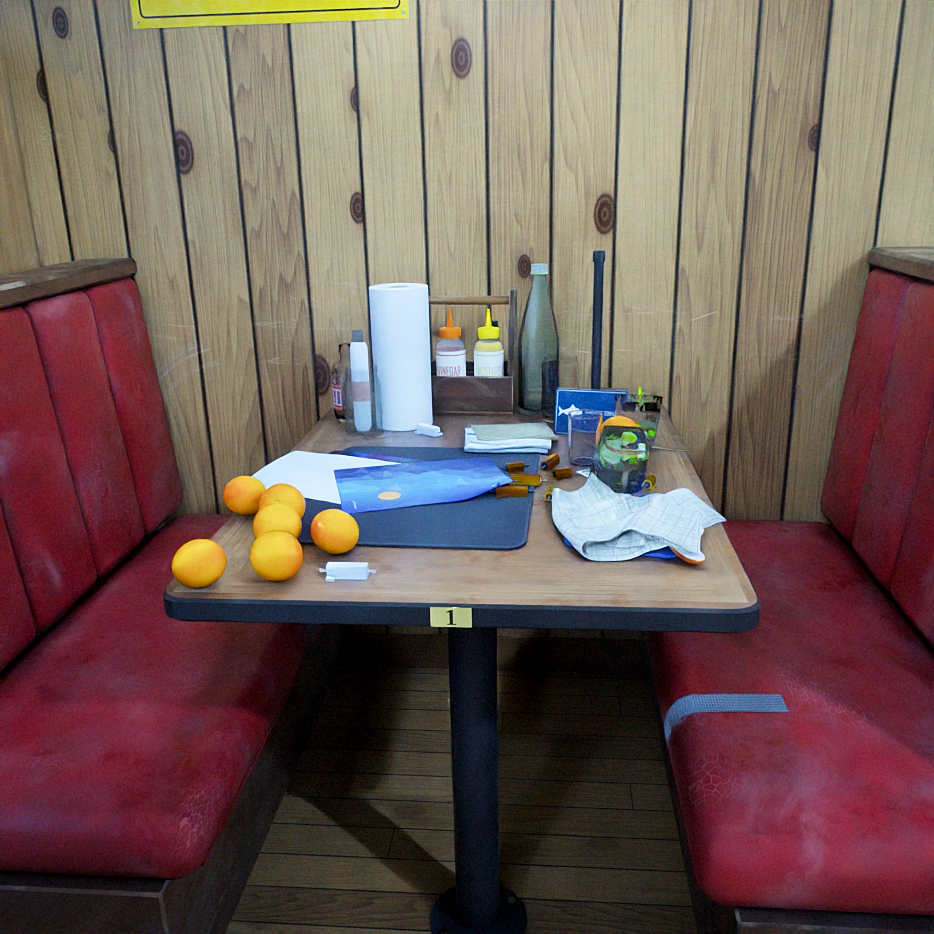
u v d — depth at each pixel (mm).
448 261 2022
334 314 2083
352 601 1080
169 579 1854
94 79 1962
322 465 1575
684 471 1517
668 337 2034
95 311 1886
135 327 2038
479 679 1365
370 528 1291
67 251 2089
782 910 1128
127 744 1312
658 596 1075
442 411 1903
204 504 2267
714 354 2037
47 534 1637
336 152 1967
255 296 2085
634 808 1822
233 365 2143
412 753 2011
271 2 1880
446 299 1902
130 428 1982
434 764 1972
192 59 1931
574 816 1803
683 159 1911
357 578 1135
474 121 1923
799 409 2061
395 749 2026
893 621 1615
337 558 1202
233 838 1449
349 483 1475
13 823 1180
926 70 1818
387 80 1911
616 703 2182
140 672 1495
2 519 1515
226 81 1940
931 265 1614
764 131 1880
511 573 1145
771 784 1198
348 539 1185
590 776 1921
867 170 1887
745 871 1094
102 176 2027
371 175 1976
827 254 1948
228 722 1368
